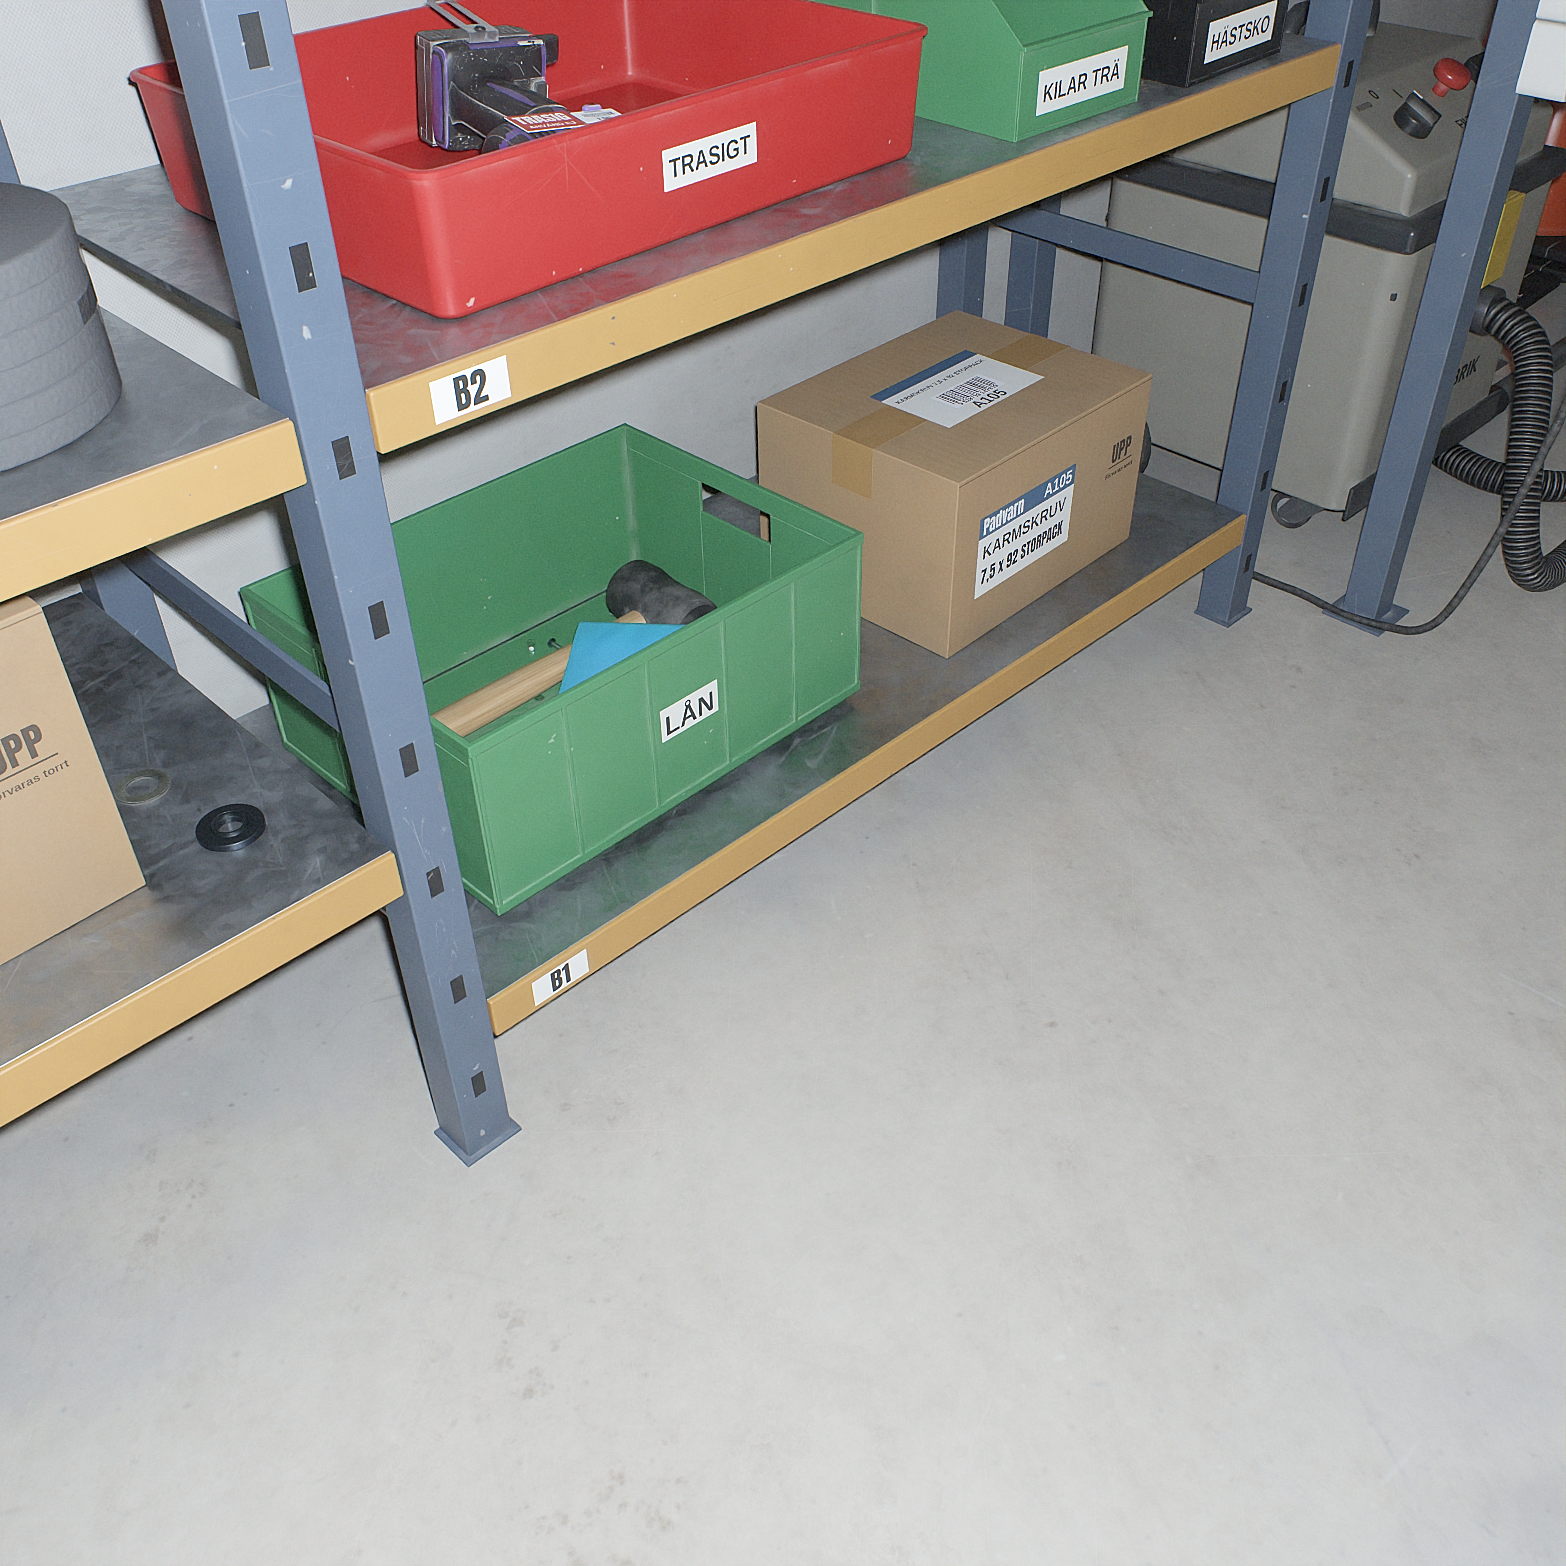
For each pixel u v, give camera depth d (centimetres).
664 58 120.3
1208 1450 96.1
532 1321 103.5
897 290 173.1
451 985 103.6
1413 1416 97.7
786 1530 92.4
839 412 139.7
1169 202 171.6
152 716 105.7
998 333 153.5
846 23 107.0
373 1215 110.3
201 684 131.0
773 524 131.7
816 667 128.6
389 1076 120.4
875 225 99.9
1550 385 165.5
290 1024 124.7
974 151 108.9
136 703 106.9
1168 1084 119.0
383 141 109.8
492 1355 101.6
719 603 142.8
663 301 89.8
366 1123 116.8
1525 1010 124.7
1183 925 132.7
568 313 86.3
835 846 141.3
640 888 116.5
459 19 110.6
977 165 106.4
